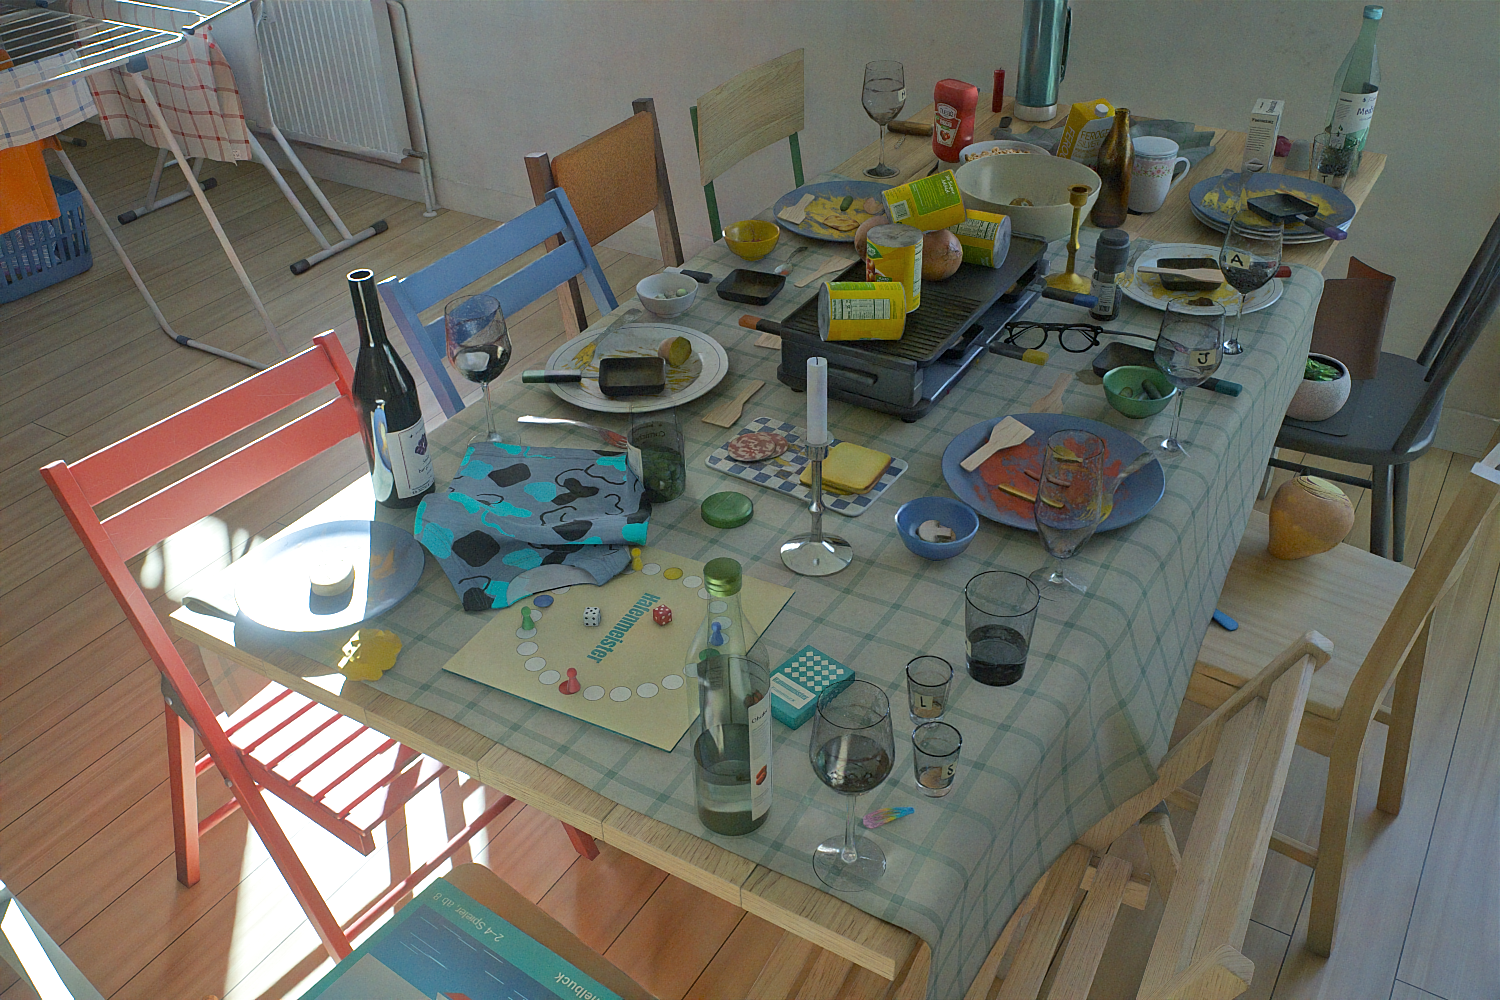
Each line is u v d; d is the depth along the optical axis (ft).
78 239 13.127
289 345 11.926
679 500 5.408
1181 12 9.538
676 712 4.377
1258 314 6.596
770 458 5.615
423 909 4.721
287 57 14.115
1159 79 9.854
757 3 11.281
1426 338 9.783
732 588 3.496
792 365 5.967
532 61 12.869
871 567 5.013
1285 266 6.799
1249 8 9.290
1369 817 7.151
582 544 5.130
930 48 10.671
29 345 12.046
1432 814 7.158
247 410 5.896
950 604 4.822
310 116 14.397
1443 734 7.643
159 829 7.285
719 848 3.929
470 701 4.463
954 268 6.236
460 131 13.835
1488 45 8.652
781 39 11.333
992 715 4.345
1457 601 8.613
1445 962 6.402
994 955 4.768
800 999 4.640
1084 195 6.617
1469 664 8.121
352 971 4.515
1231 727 4.463
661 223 9.038
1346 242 9.739
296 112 14.489
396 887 6.276
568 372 6.074
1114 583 4.878
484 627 4.758
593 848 7.047
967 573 4.968
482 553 5.112
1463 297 7.877
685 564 5.034
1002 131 8.650
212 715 5.661
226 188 15.109
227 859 7.101
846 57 11.099
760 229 7.383
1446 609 8.550
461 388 11.212
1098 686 4.639
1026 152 8.087
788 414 5.943
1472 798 7.243
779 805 4.055
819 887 3.796
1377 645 5.465
